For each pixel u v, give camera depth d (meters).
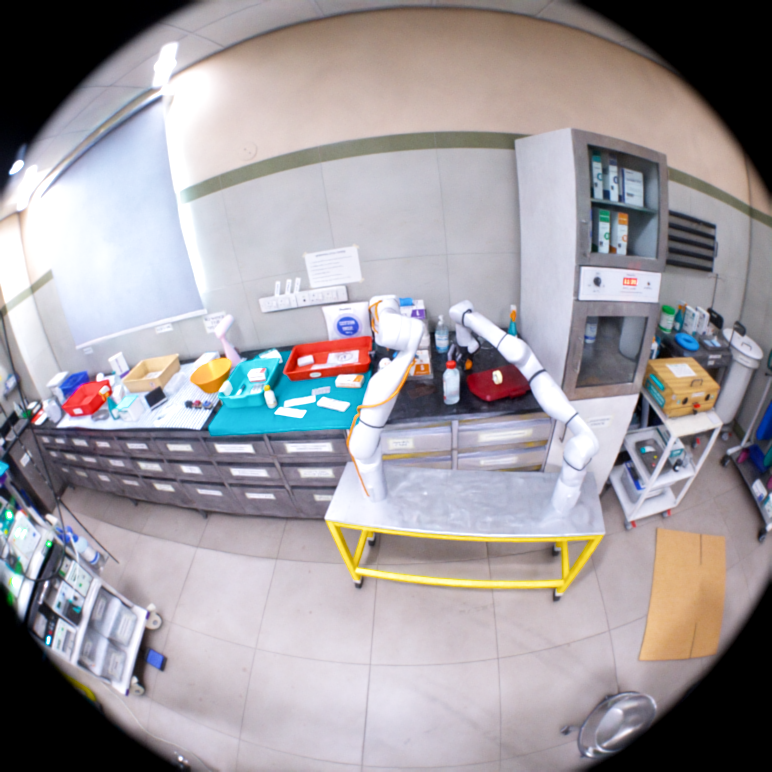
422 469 1.408
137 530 1.952
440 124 1.370
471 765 0.688
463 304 1.378
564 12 0.636
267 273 1.883
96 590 0.964
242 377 1.846
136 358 2.257
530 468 1.598
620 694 0.659
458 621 1.387
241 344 2.158
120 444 1.727
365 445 1.108
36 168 0.952
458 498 1.259
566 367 1.273
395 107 1.327
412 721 0.956
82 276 1.775
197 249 1.787
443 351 1.841
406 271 1.852
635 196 0.934
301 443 1.569
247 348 2.173
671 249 1.488
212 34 0.786
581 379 1.382
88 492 2.270
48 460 2.082
